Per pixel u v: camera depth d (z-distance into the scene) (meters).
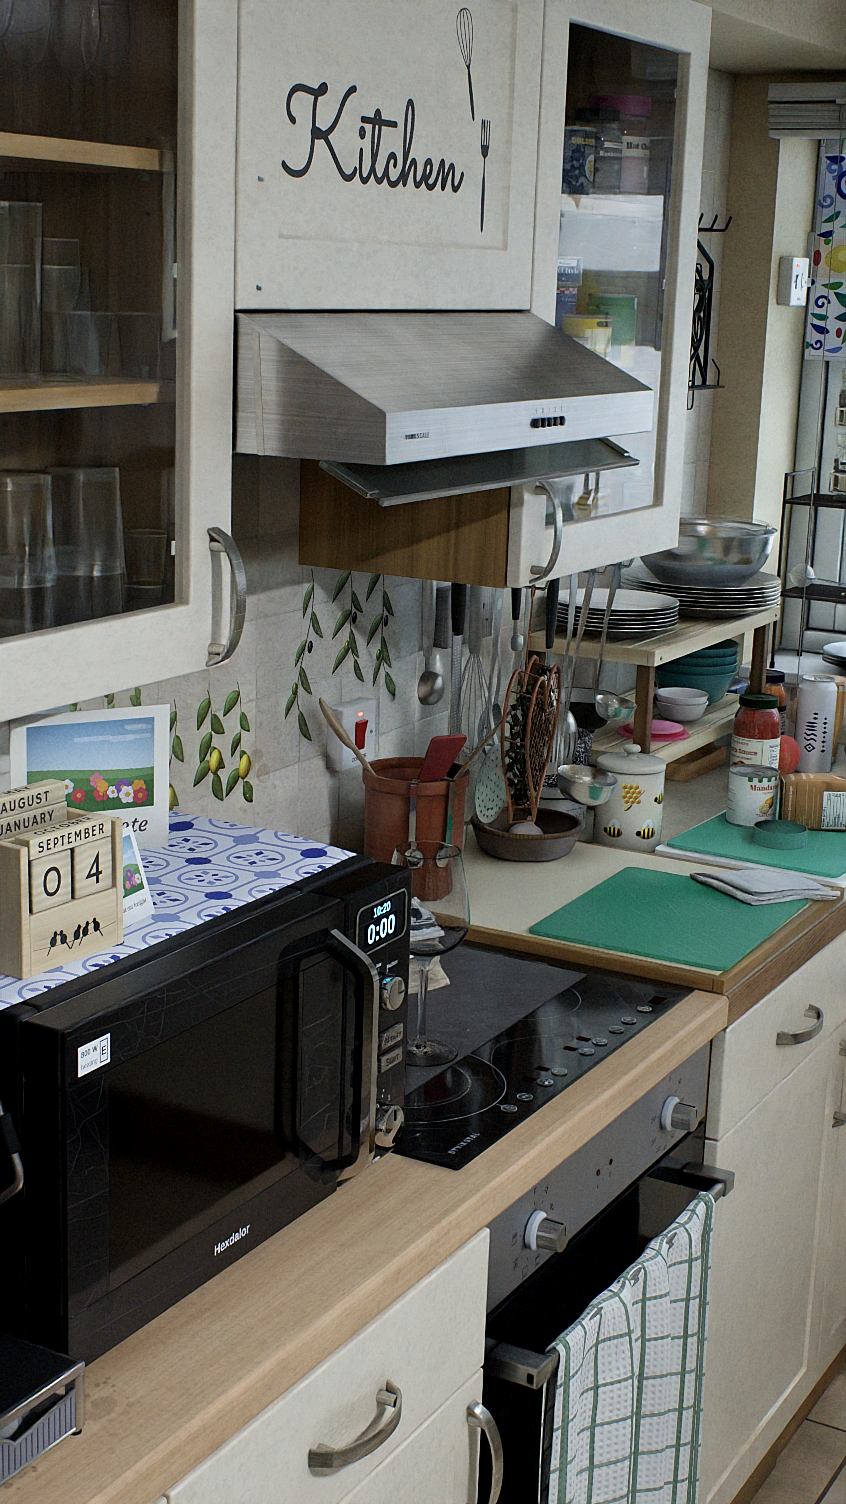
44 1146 1.456
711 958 2.438
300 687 2.611
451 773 2.691
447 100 2.115
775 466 3.791
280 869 1.814
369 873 1.824
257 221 1.838
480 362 2.053
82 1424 1.449
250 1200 1.680
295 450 1.828
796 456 3.869
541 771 2.831
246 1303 1.639
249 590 2.475
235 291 1.828
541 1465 2.024
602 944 2.477
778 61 3.341
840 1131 2.897
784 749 3.388
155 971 1.553
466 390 1.945
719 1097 2.412
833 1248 2.956
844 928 2.765
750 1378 2.700
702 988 2.397
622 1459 2.110
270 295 1.873
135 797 1.847
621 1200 2.216
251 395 1.840
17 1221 1.484
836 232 3.578
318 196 1.929
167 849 1.865
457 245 2.176
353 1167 1.757
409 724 2.883
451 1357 1.841
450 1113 2.010
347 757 2.688
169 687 2.358
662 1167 2.316
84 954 1.566
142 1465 1.418
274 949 1.656
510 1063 2.143
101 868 1.569
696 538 3.270
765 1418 2.786
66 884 1.538
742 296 3.656
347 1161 1.759
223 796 2.490
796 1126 2.718
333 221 1.958
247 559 2.462
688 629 3.226
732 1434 2.664
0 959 1.522
